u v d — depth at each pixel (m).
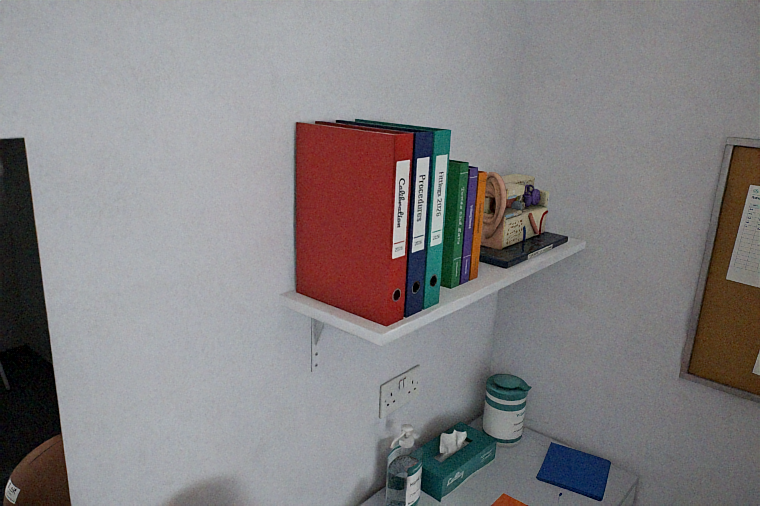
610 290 1.527
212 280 0.972
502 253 1.328
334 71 1.075
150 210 0.864
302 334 1.159
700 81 1.308
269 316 1.084
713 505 1.467
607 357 1.567
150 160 0.848
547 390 1.700
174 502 1.011
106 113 0.787
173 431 0.978
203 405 1.014
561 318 1.630
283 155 1.028
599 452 1.635
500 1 1.428
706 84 1.302
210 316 0.985
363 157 0.932
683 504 1.514
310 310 1.041
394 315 0.983
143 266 0.875
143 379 0.915
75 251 0.796
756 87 1.245
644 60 1.372
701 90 1.311
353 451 1.370
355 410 1.342
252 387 1.090
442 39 1.291
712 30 1.276
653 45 1.354
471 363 1.713
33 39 0.705
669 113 1.360
